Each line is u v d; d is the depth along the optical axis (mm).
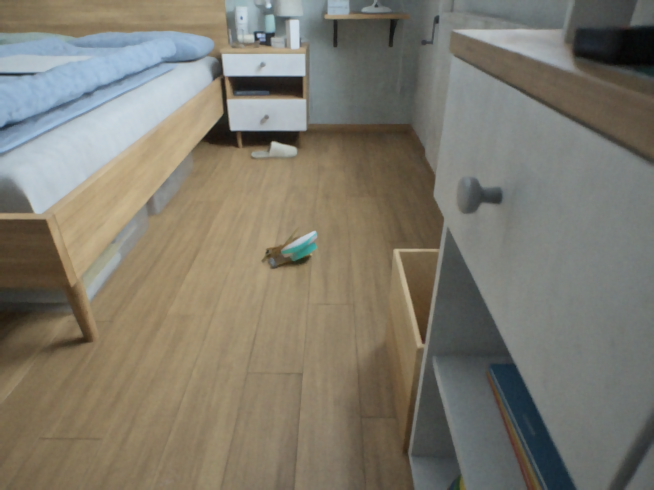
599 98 209
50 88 1176
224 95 2525
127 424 958
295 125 2499
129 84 1668
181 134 1805
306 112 2481
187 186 2115
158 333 1212
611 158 203
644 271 181
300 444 915
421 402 735
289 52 2301
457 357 672
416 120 2687
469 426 566
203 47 2344
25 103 1080
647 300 179
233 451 902
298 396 1023
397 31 2604
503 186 330
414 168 2322
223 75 2533
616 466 198
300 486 838
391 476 855
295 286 1402
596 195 214
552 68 254
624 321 193
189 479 850
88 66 1391
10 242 984
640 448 189
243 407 997
